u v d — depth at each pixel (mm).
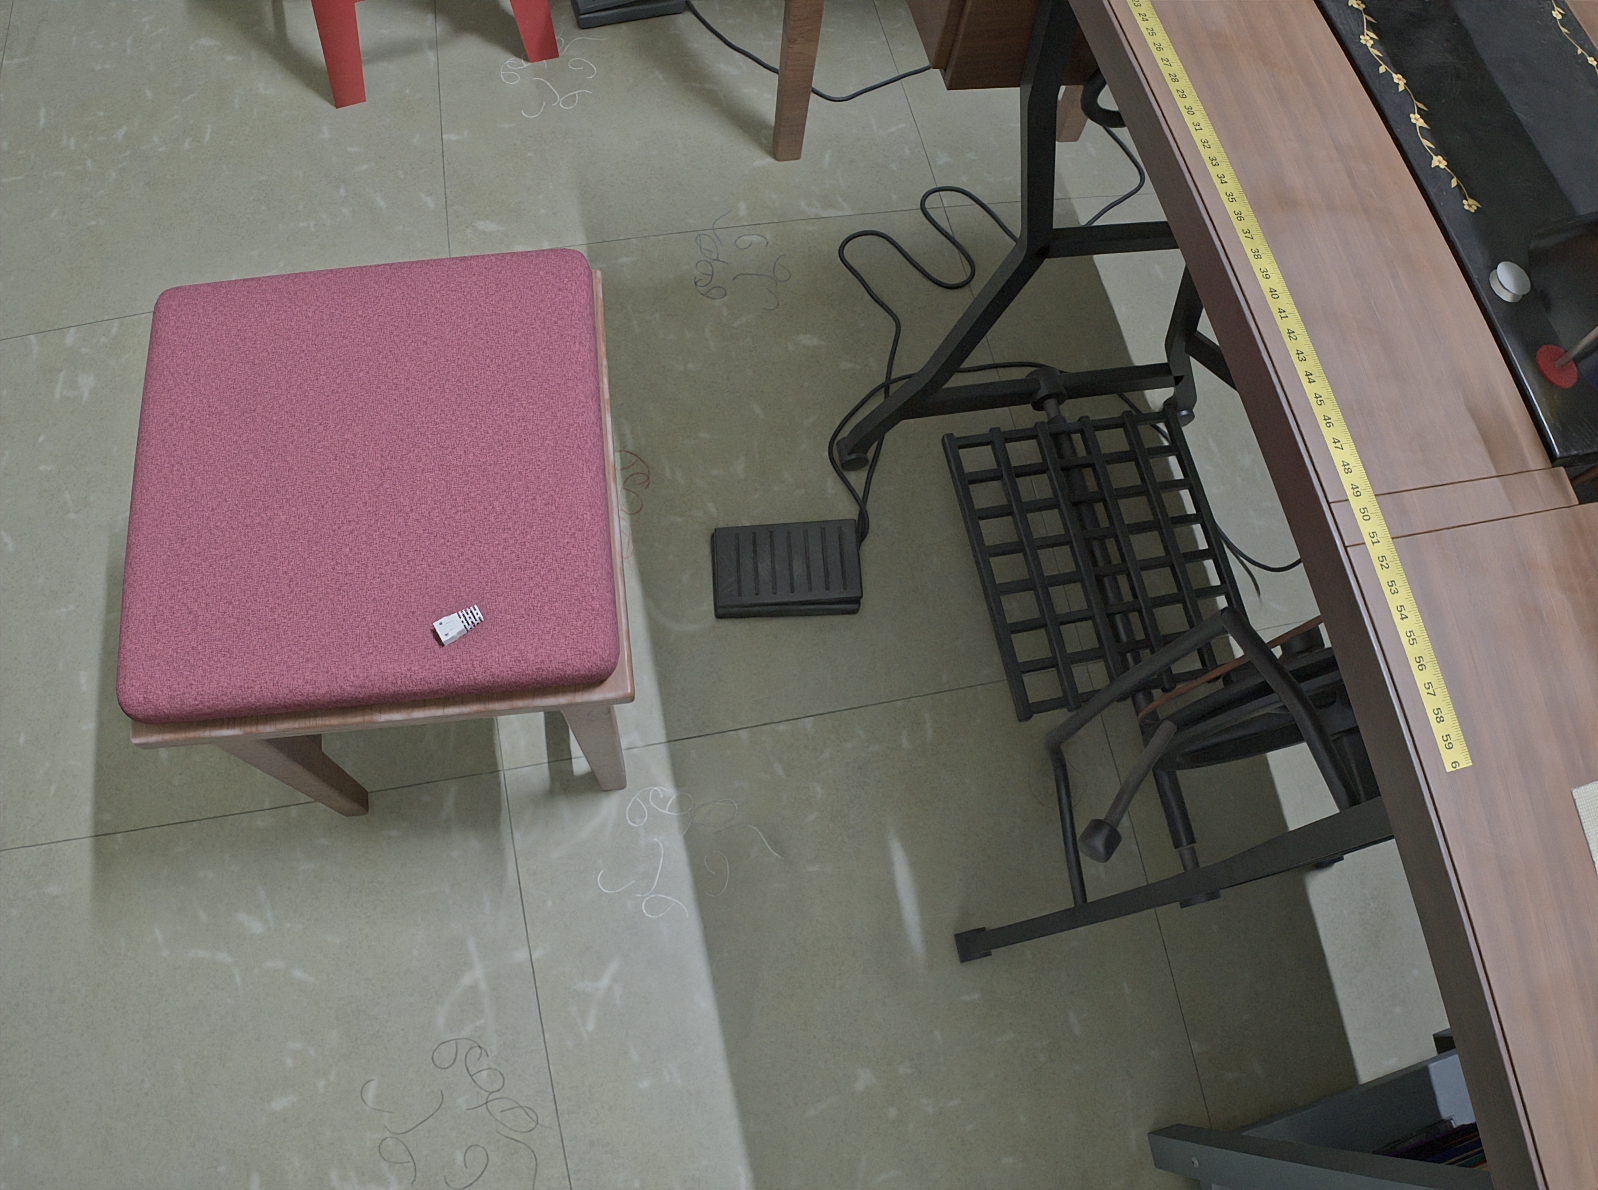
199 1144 920
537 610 675
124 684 628
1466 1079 359
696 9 1472
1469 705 384
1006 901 1095
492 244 1294
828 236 1353
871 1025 1038
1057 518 1252
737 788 1104
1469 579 403
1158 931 1101
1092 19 505
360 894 1022
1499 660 392
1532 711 386
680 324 1283
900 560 1211
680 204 1345
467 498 695
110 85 1324
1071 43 705
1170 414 1174
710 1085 1001
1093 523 1123
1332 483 409
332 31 1244
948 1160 1000
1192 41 489
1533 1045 341
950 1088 1025
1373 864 1152
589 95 1394
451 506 692
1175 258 1410
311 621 655
